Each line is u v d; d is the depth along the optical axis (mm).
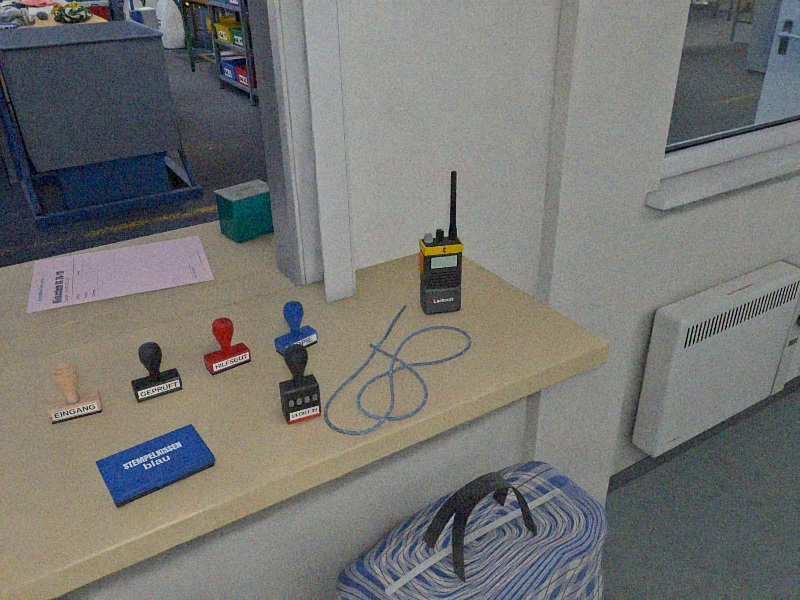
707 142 1657
